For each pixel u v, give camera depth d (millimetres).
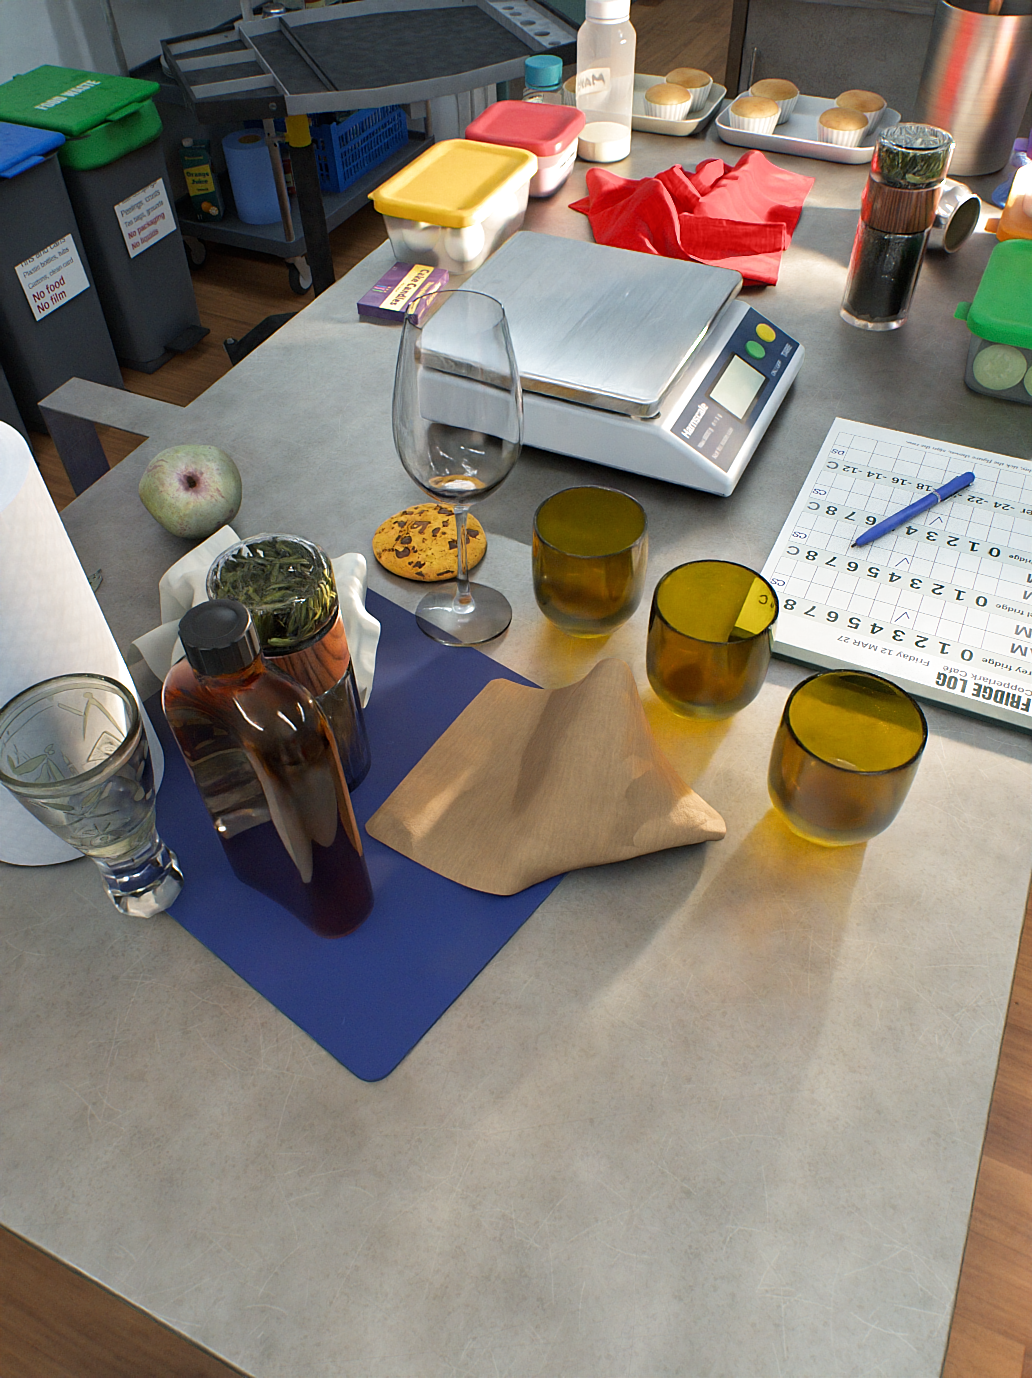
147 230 2476
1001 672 701
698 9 4545
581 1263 474
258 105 1883
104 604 776
